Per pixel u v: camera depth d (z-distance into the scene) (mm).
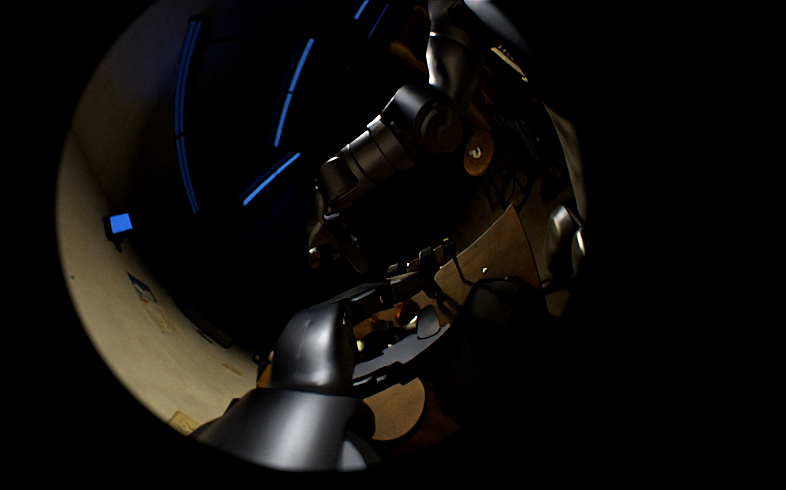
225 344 709
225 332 847
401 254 2003
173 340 237
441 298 176
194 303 959
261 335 2517
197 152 1475
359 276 2951
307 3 586
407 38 480
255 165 3099
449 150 123
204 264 2730
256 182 3551
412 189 2715
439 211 1595
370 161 166
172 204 1385
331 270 4026
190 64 535
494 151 378
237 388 217
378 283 122
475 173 546
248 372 477
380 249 1838
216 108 1341
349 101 3354
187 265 2086
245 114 1915
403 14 1287
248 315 2728
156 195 1046
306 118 4004
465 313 98
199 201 1952
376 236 3356
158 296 493
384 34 2689
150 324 170
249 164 2863
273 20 743
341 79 3030
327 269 4012
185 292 1435
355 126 3721
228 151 2076
